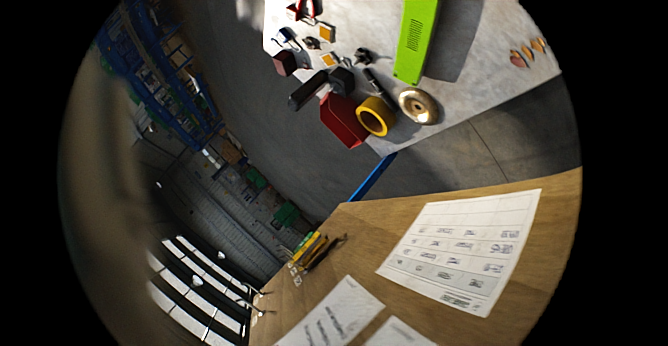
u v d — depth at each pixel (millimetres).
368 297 288
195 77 5819
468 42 324
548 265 94
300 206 13202
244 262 15956
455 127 1575
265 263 16196
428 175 2325
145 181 13375
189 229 15292
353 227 557
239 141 11036
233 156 12314
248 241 16190
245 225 16270
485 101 393
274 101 3840
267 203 16673
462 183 1972
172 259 9520
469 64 361
